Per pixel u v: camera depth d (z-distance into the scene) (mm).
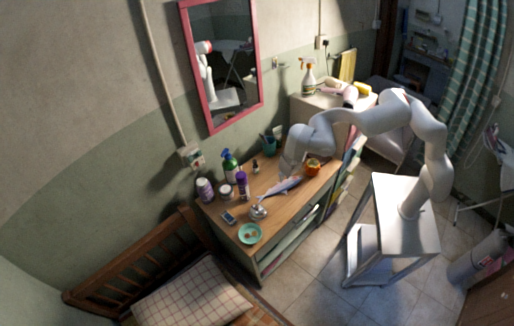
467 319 621
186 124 781
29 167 390
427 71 2795
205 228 1197
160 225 859
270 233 831
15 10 168
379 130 541
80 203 578
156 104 652
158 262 947
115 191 675
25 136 353
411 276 1158
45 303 425
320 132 622
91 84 460
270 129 1185
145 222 847
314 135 624
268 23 796
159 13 493
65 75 388
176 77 655
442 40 2232
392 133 1600
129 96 568
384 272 1096
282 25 854
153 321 716
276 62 948
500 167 974
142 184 755
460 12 1633
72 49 368
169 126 731
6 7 137
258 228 838
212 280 882
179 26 562
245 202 950
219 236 1164
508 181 735
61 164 479
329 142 603
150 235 824
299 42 992
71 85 415
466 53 843
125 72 521
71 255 602
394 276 1012
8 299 232
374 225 1395
